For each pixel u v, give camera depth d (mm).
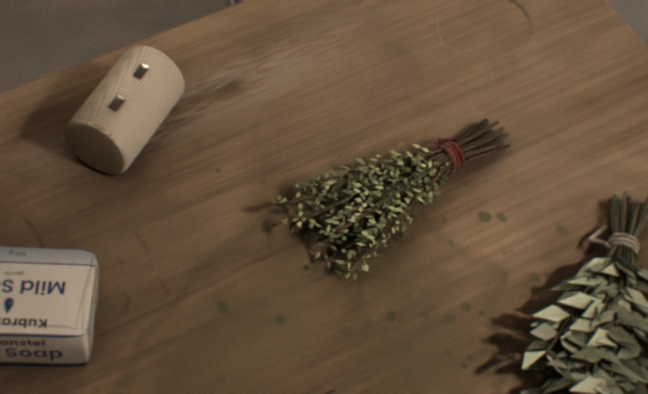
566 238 987
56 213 979
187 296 946
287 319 940
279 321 938
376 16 1096
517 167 1020
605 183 1015
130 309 939
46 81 1045
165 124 1027
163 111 1000
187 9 2993
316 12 1095
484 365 927
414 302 952
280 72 1060
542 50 1084
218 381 912
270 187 1000
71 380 908
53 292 903
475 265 971
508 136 1035
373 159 988
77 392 903
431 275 964
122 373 912
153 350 922
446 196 1002
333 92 1051
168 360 919
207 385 910
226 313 940
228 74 1056
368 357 926
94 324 925
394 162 992
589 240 979
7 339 888
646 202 992
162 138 1020
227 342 928
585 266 952
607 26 1100
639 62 1081
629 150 1033
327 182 974
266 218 985
